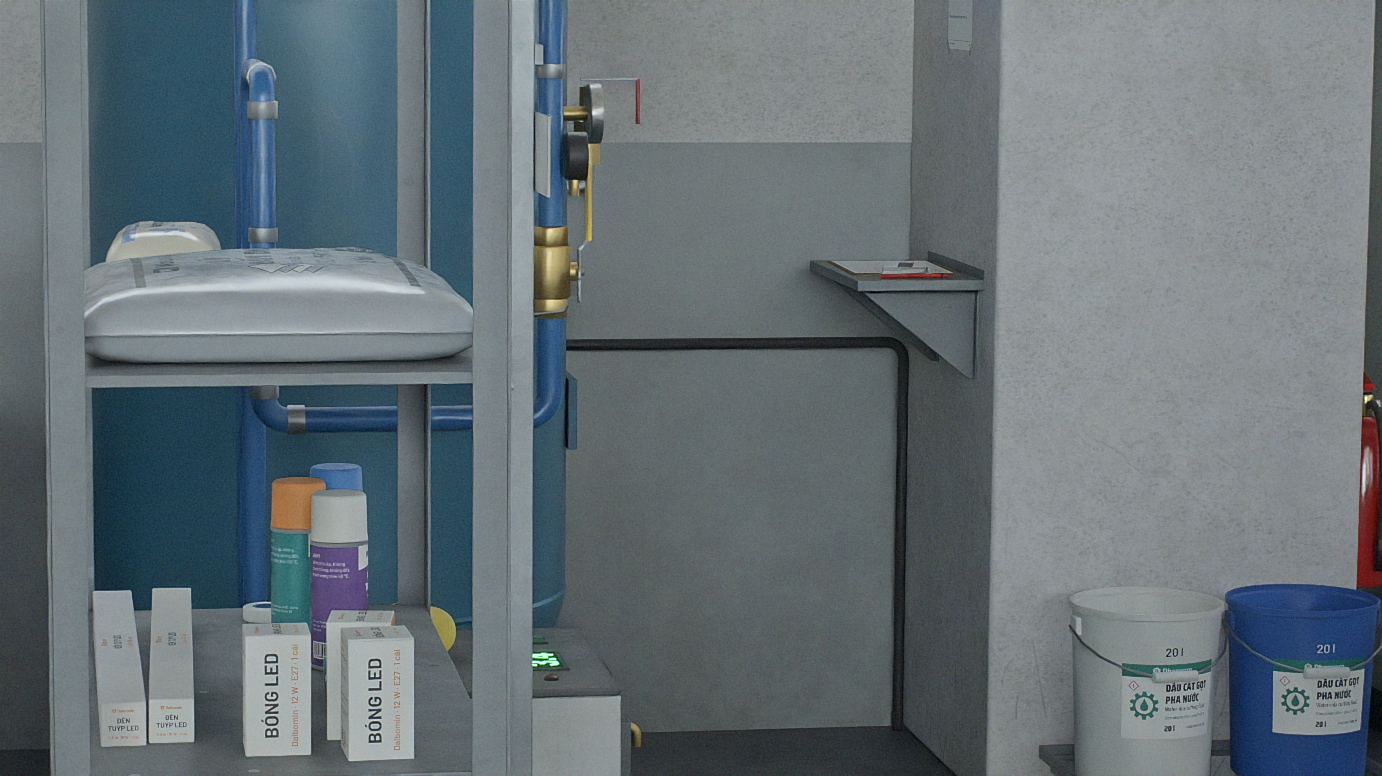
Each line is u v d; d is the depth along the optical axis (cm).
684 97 779.5
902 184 790.0
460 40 549.9
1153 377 721.6
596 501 787.4
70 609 336.2
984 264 723.4
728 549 793.7
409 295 347.8
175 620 398.3
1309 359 726.7
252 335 343.0
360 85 543.8
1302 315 725.2
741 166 783.5
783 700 800.1
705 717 797.6
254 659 349.5
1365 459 750.4
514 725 449.8
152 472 559.5
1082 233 715.4
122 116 557.6
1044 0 708.2
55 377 333.3
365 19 542.8
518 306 443.3
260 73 442.0
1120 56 712.2
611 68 776.1
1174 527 726.3
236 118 496.7
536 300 449.8
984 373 724.4
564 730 481.8
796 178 785.9
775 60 781.8
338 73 542.9
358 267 357.9
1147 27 712.4
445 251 552.5
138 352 341.6
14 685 771.1
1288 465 728.7
